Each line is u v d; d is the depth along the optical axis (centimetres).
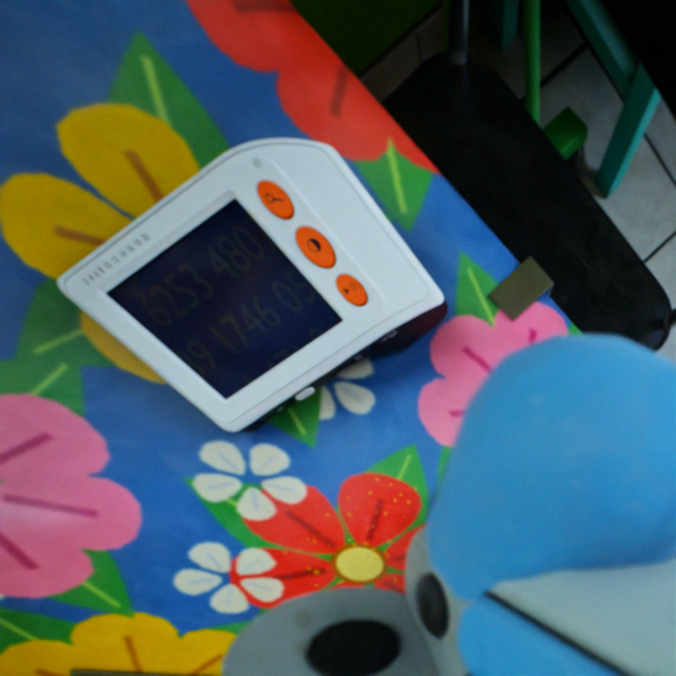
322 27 51.2
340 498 19.4
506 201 40.6
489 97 37.8
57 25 12.7
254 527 18.7
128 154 14.0
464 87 37.0
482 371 19.8
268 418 17.1
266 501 18.5
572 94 74.3
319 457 18.6
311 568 20.0
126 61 13.4
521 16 68.7
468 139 38.2
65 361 15.0
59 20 12.7
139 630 18.4
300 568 19.8
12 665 17.3
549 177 41.3
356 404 18.5
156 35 13.4
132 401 16.0
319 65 14.8
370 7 53.4
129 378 15.7
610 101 76.5
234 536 18.5
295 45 14.5
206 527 18.1
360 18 53.5
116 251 13.4
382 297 15.1
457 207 17.4
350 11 52.0
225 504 18.0
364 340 15.6
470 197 39.6
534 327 19.9
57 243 14.1
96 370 15.4
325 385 17.9
